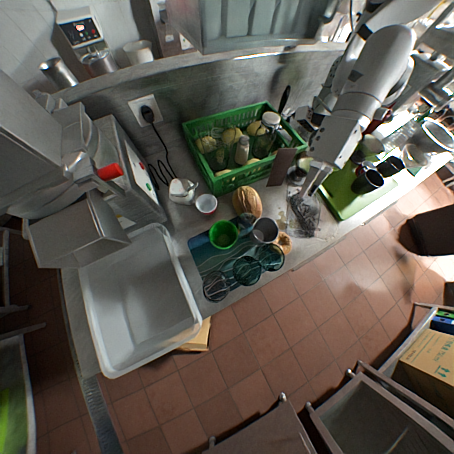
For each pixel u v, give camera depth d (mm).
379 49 162
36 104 161
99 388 871
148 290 412
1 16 1001
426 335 886
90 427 779
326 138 236
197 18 180
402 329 1105
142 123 442
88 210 221
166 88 392
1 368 711
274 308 1125
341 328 1097
